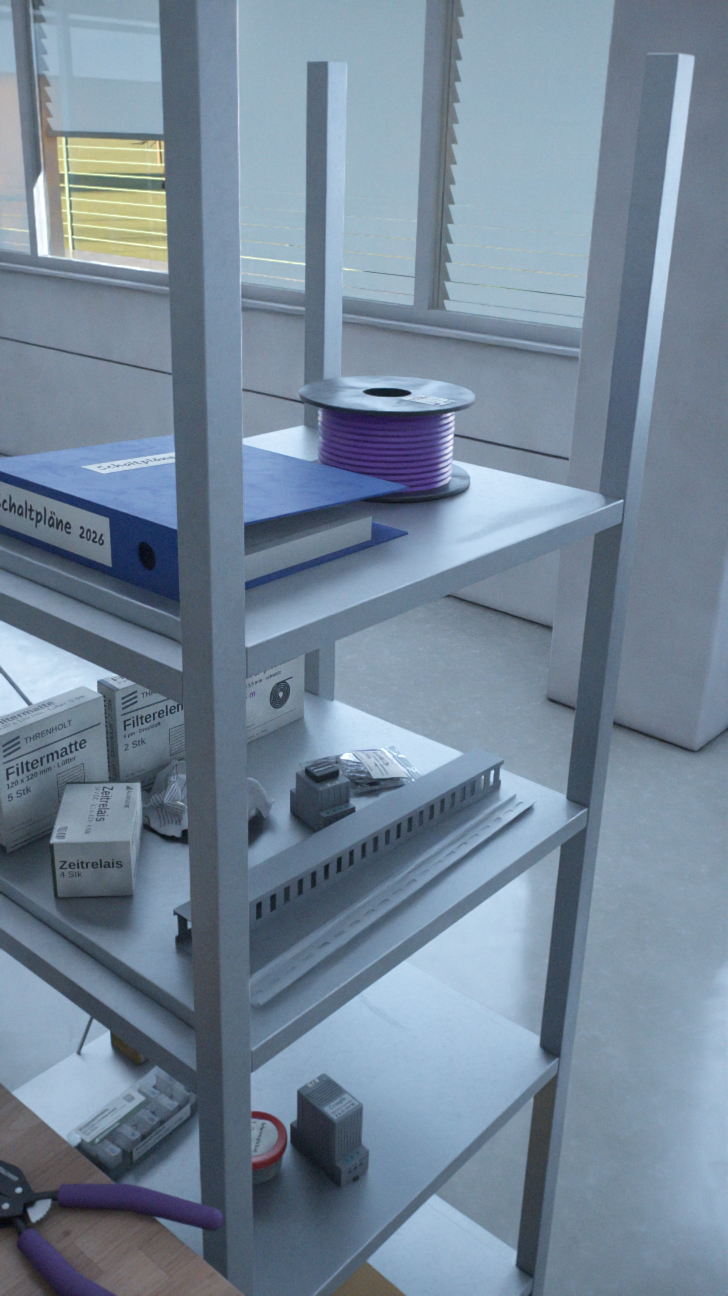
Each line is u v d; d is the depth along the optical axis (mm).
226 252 798
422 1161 1473
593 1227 2045
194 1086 1092
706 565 3443
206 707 918
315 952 1211
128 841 1266
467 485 1355
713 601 3461
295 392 5094
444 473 1343
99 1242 971
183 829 1390
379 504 1289
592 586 1396
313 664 1756
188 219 782
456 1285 1800
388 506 1283
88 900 1284
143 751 1480
